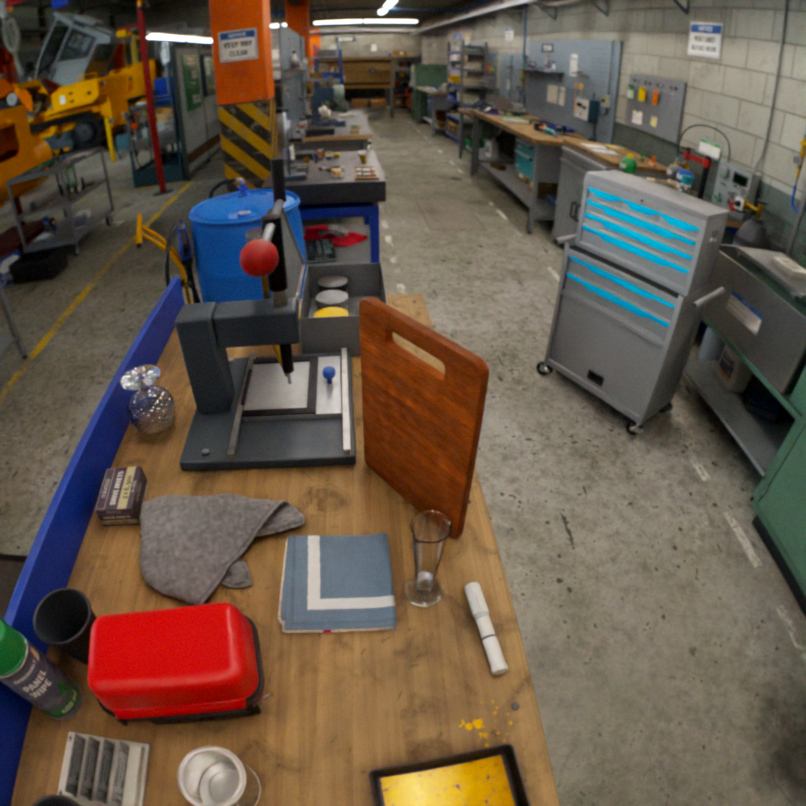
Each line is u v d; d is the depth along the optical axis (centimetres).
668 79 283.3
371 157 314.6
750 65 200.9
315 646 63.5
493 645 61.1
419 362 67.2
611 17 331.1
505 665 58.8
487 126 748.9
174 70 549.2
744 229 220.3
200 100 653.6
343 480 88.2
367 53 1255.7
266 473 89.5
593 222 207.0
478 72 748.0
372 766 50.2
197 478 88.3
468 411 62.1
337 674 60.2
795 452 147.8
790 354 158.8
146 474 88.8
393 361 70.8
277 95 1316.7
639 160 319.3
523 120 468.9
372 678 59.8
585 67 397.0
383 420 79.6
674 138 292.7
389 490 86.2
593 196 201.1
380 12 906.4
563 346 243.9
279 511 82.0
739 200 218.2
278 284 84.9
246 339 89.5
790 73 173.6
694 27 236.3
